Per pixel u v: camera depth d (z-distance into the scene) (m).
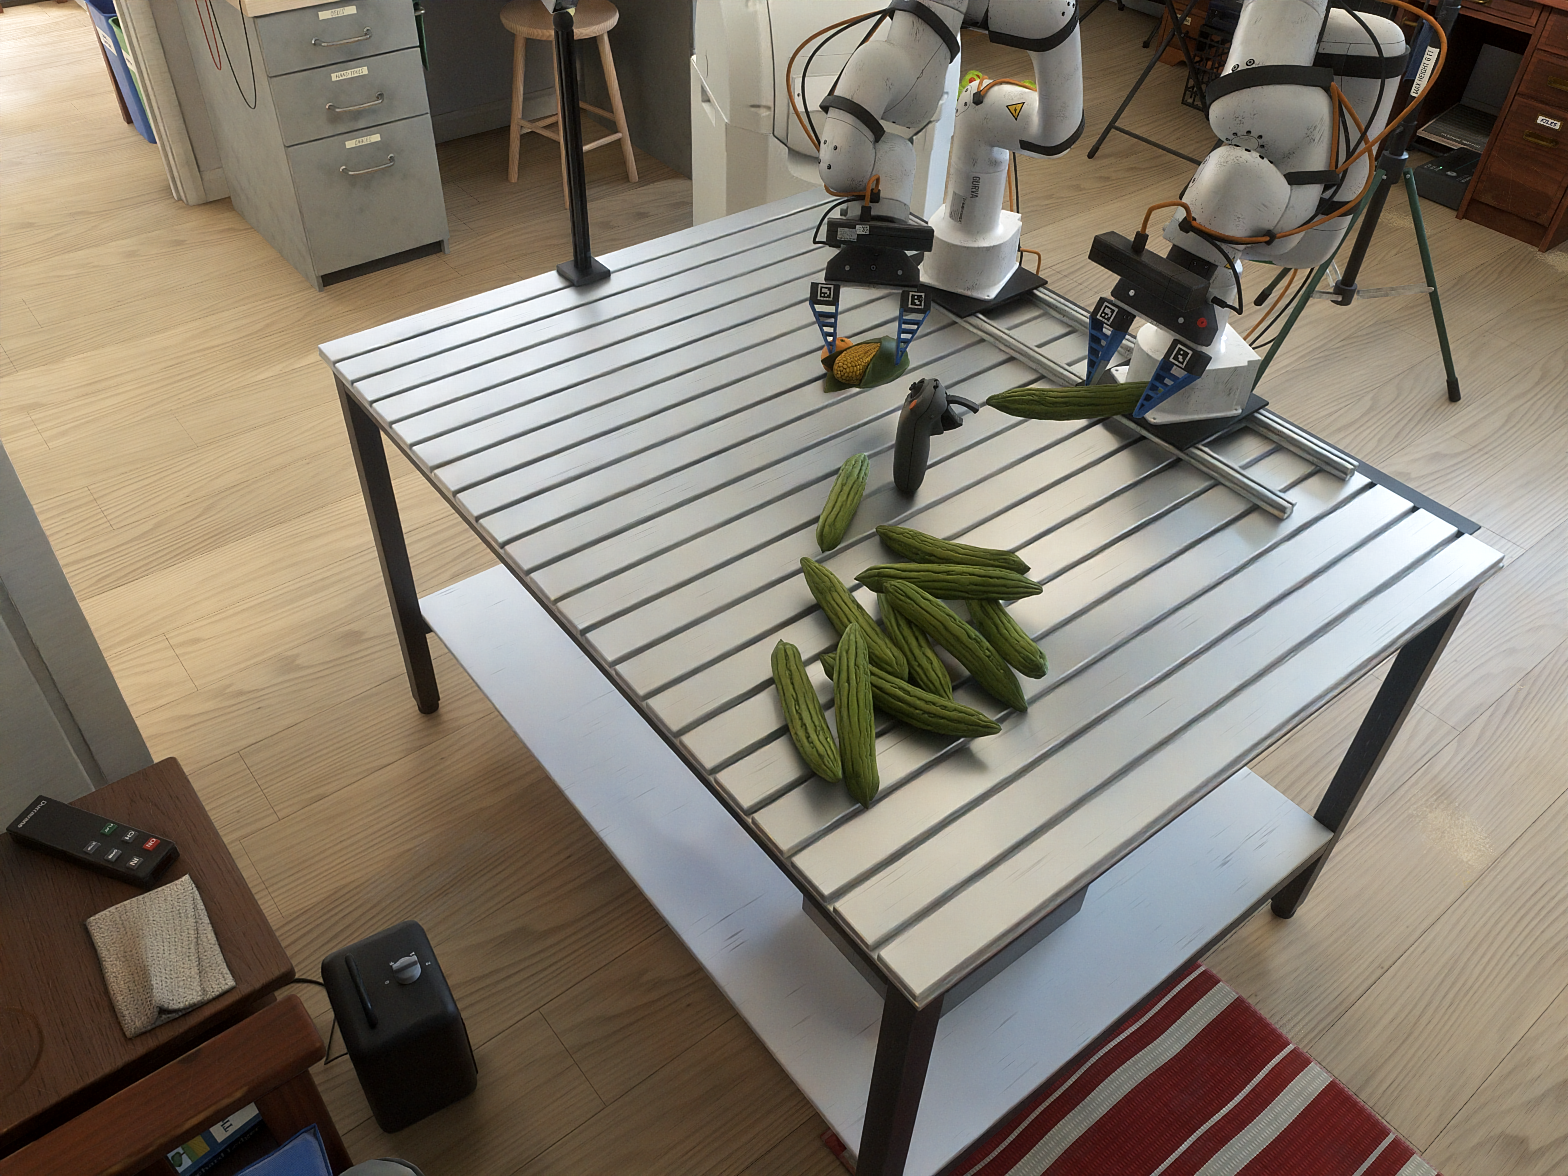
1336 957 1.873
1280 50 1.205
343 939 1.846
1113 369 1.656
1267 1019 1.783
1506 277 3.510
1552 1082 1.736
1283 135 1.217
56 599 1.462
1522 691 2.300
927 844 1.113
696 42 2.991
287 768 2.081
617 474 1.505
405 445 1.550
